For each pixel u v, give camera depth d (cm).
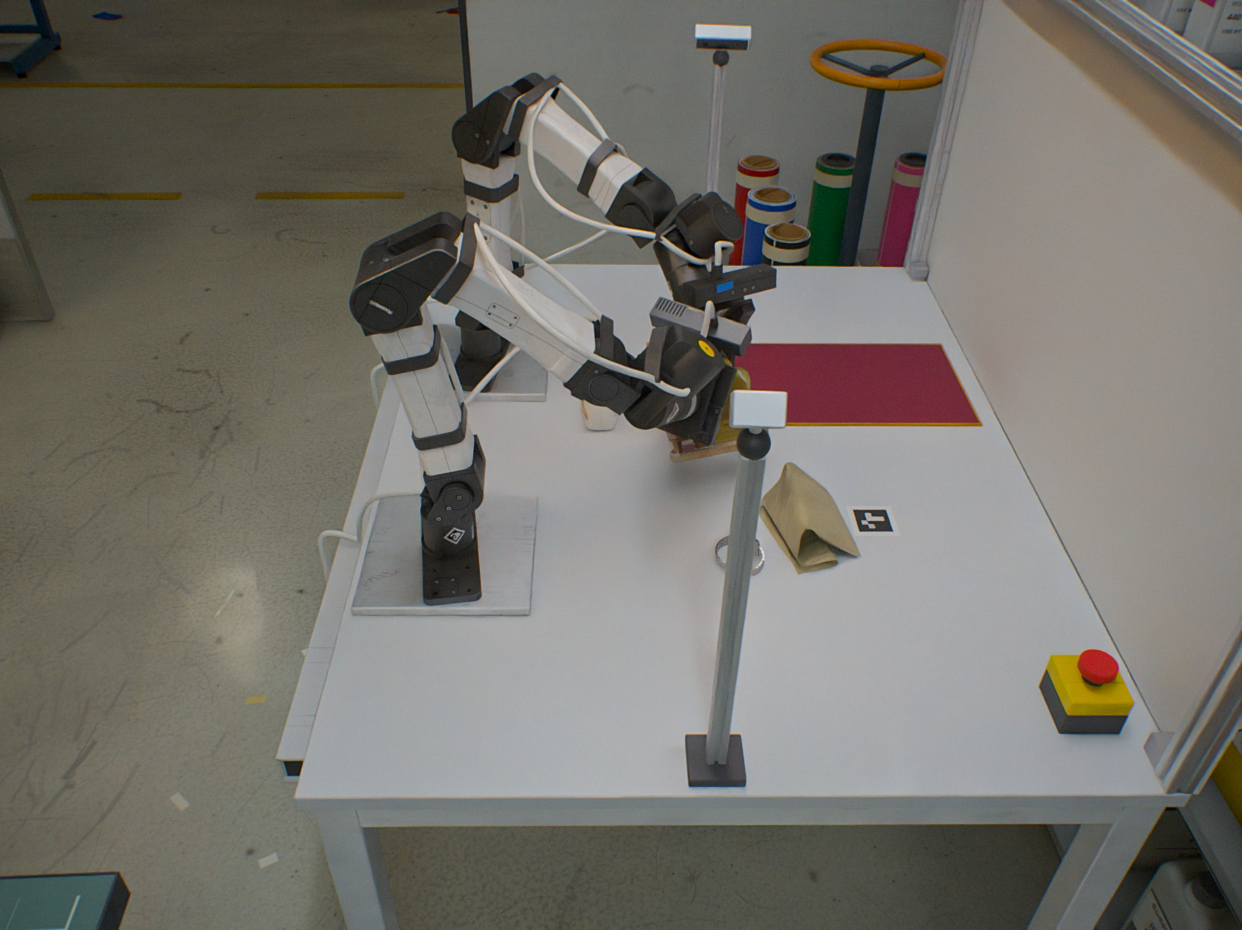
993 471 148.9
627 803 106.2
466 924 182.8
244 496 273.3
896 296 189.2
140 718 216.4
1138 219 118.1
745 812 109.3
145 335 335.6
